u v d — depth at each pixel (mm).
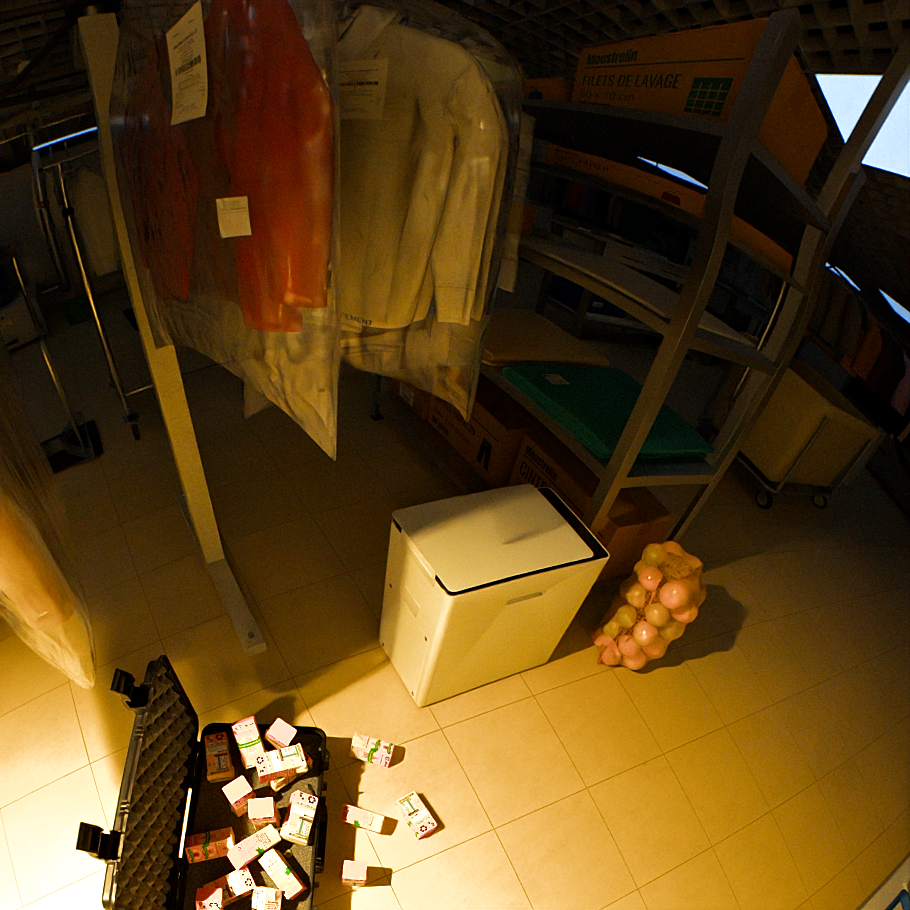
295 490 1565
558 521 968
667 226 1417
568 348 985
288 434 1644
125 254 477
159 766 992
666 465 919
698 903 1260
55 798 1329
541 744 1353
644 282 557
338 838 1300
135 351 1886
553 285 1697
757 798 1325
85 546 1527
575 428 906
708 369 2032
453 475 1444
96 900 1270
